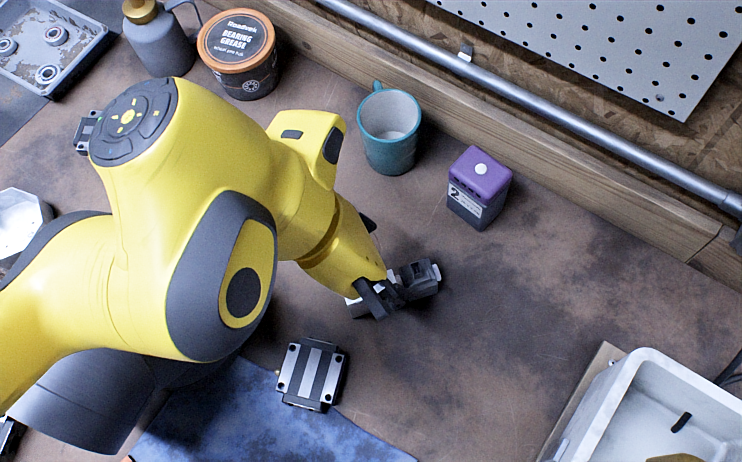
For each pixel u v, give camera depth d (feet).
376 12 2.440
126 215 1.151
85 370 1.670
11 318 1.222
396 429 2.240
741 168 1.921
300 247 1.544
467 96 2.467
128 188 1.134
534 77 2.174
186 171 1.155
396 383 2.308
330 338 2.398
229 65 2.652
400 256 2.519
